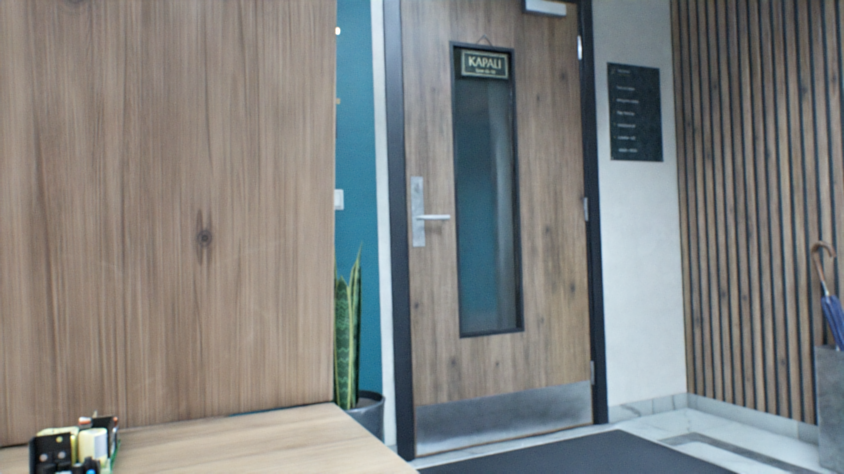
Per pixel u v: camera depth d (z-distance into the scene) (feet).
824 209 8.186
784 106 8.675
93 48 1.700
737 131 9.372
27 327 1.704
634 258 10.020
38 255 1.697
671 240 10.376
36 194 1.680
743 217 9.308
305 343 2.045
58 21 1.659
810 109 8.336
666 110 10.438
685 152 10.315
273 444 1.660
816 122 8.282
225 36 1.839
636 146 10.101
